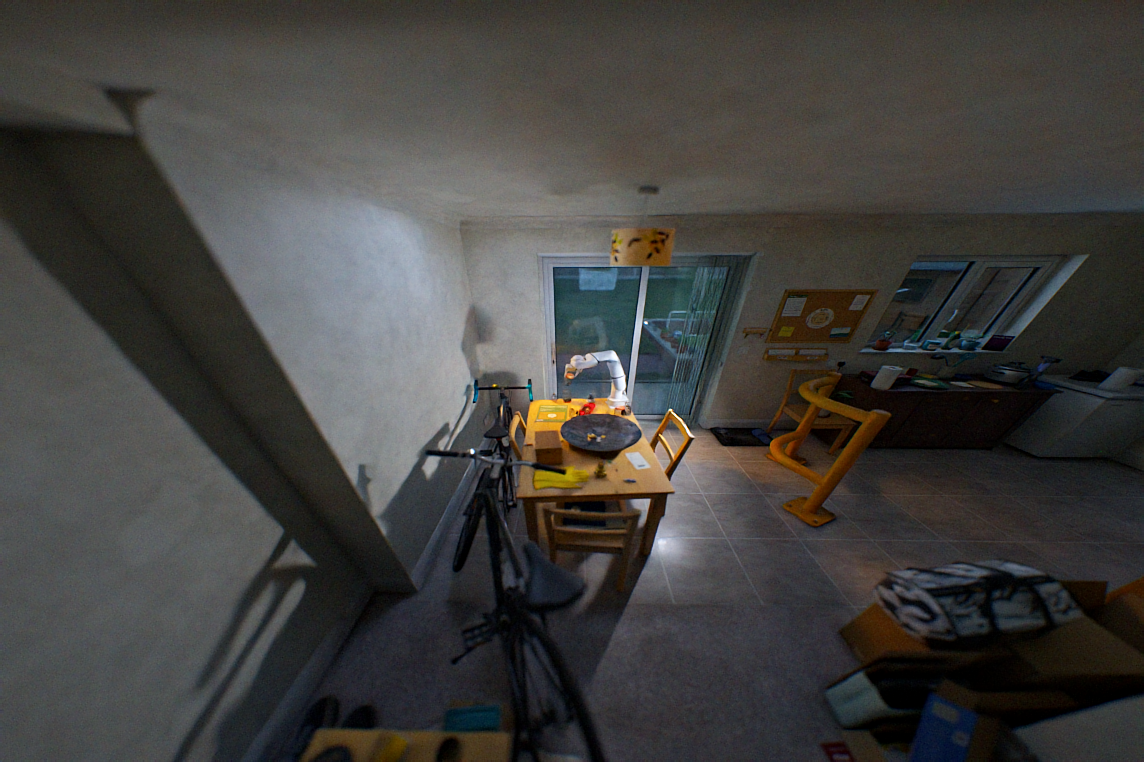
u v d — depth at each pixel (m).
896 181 1.242
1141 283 2.405
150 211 0.681
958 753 0.964
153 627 0.808
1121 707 0.785
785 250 2.314
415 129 0.741
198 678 0.906
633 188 1.347
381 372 1.369
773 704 1.243
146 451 0.793
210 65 0.498
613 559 1.851
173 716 0.850
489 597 1.644
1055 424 2.654
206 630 0.925
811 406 2.437
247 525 1.039
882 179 1.211
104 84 0.550
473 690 1.287
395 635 1.477
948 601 1.065
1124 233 2.215
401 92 0.579
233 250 0.774
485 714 0.986
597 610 1.580
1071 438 2.619
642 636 1.470
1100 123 0.720
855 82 0.551
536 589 0.914
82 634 0.691
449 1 0.134
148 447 0.796
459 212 1.984
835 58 0.486
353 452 1.199
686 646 1.432
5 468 0.596
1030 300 2.592
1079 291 2.446
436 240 1.898
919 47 0.461
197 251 0.726
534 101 0.613
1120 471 2.607
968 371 2.866
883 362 2.828
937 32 0.431
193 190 0.693
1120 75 0.533
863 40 0.446
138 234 0.708
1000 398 2.558
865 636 1.346
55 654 0.655
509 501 1.906
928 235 2.242
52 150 0.623
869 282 2.434
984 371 2.864
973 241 2.259
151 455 0.802
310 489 1.217
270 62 0.491
